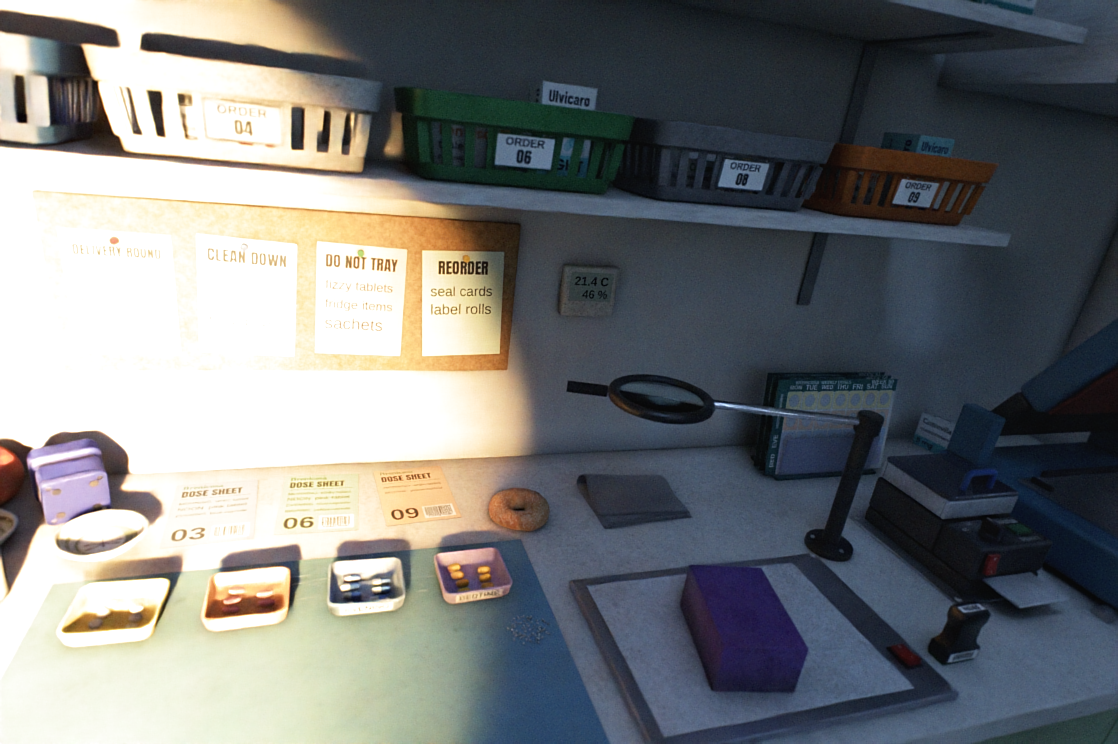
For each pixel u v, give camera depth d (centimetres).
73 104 64.4
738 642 65.6
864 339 124.9
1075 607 89.6
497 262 96.3
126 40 74.5
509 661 69.0
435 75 85.2
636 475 105.6
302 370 94.2
